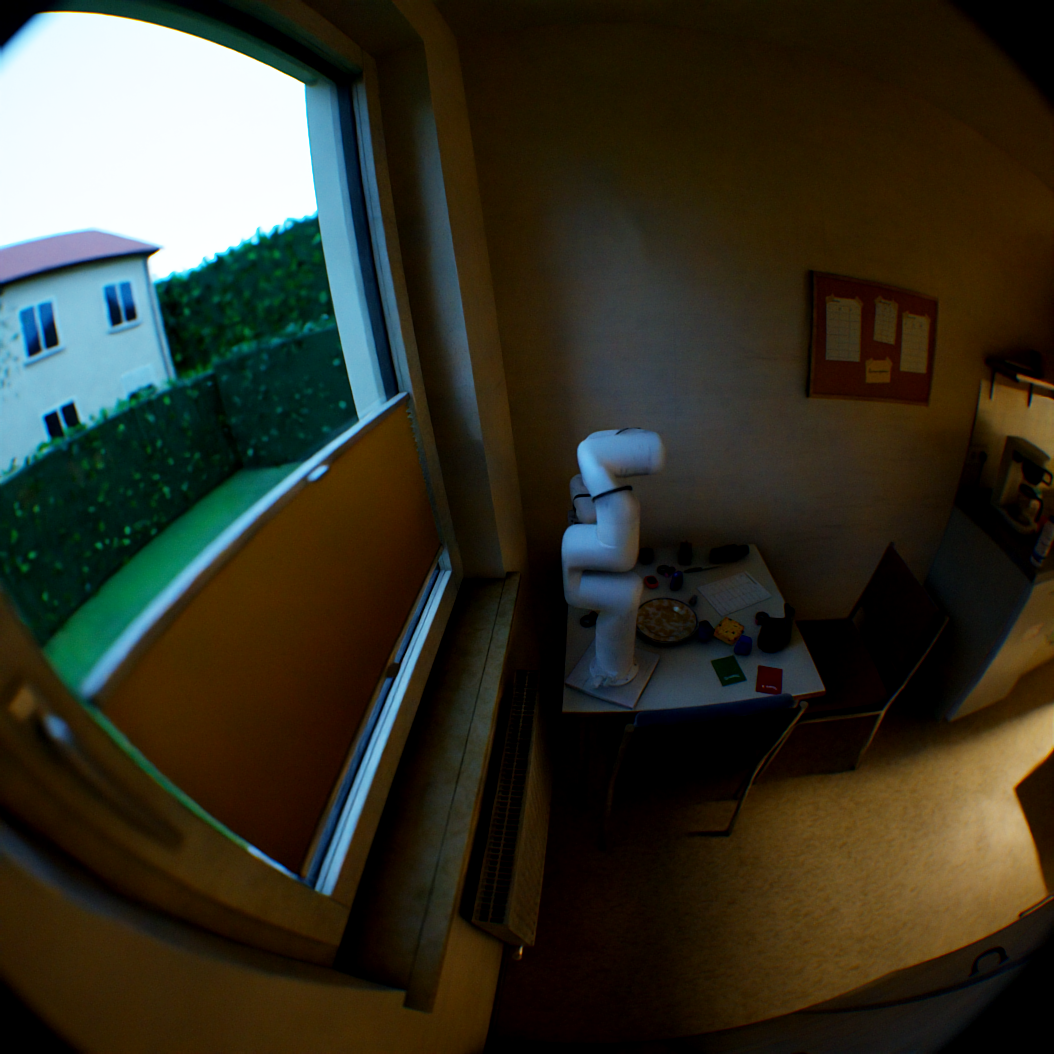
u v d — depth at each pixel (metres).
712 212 0.953
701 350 1.177
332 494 0.568
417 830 0.596
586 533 0.867
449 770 0.701
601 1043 0.537
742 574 1.314
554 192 1.000
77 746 0.138
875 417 1.151
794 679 0.920
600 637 0.972
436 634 0.919
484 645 0.977
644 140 0.871
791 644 1.021
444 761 0.719
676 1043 0.441
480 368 0.994
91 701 0.191
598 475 0.777
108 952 0.063
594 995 0.735
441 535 1.007
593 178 0.962
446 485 1.069
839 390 1.130
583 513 1.137
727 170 0.870
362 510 0.656
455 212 0.791
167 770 0.251
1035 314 0.667
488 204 1.041
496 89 0.833
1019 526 0.861
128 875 0.168
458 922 0.584
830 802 1.113
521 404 1.353
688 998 0.650
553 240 1.078
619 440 0.800
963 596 1.133
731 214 0.943
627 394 1.287
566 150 0.925
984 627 0.970
